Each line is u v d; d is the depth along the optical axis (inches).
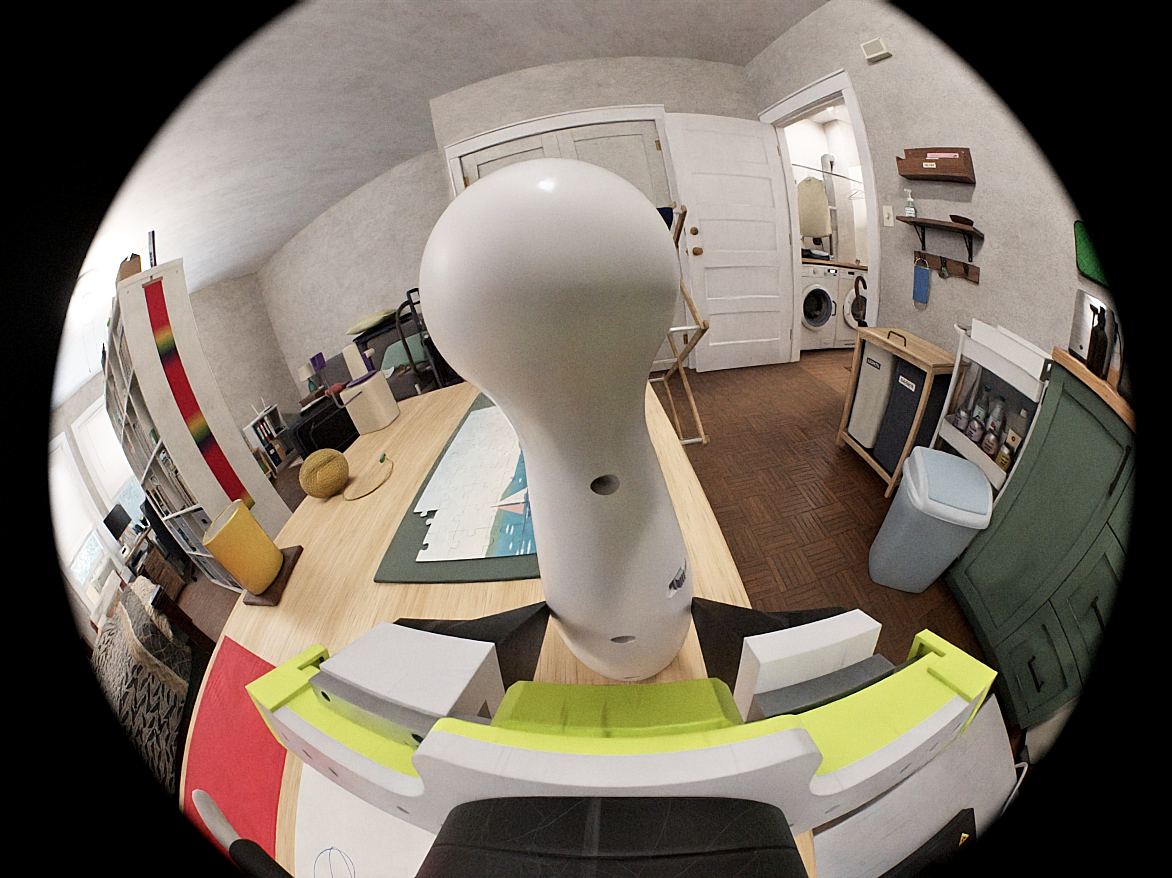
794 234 64.81
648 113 48.88
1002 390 17.69
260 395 97.31
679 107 47.23
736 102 43.44
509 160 57.66
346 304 104.80
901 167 17.88
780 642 2.21
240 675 4.71
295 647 6.49
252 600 7.76
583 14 17.53
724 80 38.57
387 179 75.50
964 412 21.33
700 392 80.24
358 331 102.50
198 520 25.08
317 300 100.29
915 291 30.93
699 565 7.97
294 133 21.58
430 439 17.90
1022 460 9.99
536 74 39.74
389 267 99.17
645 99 46.24
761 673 2.00
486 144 52.90
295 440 47.36
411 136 56.02
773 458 53.32
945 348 28.81
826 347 94.40
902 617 22.79
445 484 12.98
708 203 61.68
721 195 60.07
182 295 14.09
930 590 23.12
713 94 42.79
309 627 7.31
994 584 12.54
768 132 45.40
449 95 40.41
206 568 38.00
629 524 3.23
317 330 108.84
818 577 32.35
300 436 45.55
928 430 31.55
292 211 57.76
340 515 12.92
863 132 20.80
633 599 3.65
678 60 35.60
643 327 2.00
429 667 2.10
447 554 9.51
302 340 109.93
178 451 18.02
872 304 44.58
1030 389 8.73
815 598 30.21
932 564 20.79
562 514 3.18
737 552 39.28
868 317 47.23
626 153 57.95
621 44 30.18
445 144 51.19
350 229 84.93
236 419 81.77
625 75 40.86
